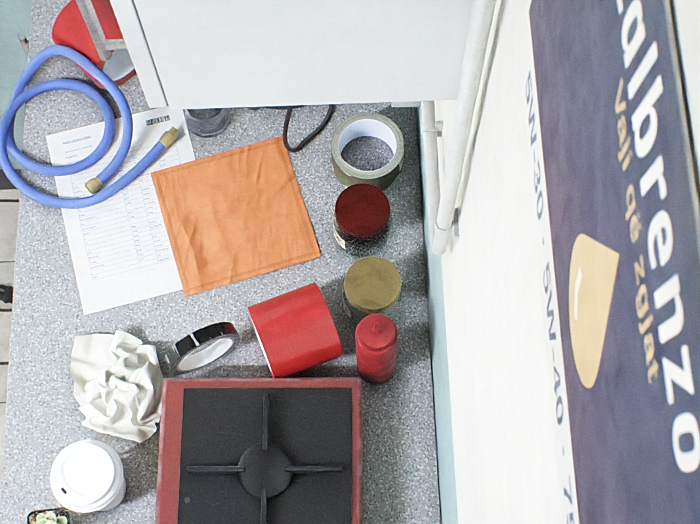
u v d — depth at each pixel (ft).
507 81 2.701
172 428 5.077
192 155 5.783
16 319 5.508
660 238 1.395
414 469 5.273
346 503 4.963
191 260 5.597
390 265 5.242
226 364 5.435
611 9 1.602
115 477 4.870
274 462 4.968
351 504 4.962
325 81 3.541
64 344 5.468
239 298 5.542
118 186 5.680
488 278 3.192
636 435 1.547
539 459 2.435
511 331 2.782
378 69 3.483
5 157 5.741
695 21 1.272
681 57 1.328
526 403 2.586
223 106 3.669
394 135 5.623
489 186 3.099
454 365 4.308
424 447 5.306
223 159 5.776
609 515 1.727
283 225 5.657
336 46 3.348
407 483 5.252
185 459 5.025
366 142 5.810
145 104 5.881
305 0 3.116
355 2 3.135
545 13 2.107
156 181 5.733
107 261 5.600
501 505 3.086
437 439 5.287
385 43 3.342
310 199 5.709
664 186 1.370
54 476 4.847
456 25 3.264
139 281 5.566
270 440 5.052
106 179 5.697
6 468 5.276
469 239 3.639
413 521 5.196
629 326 1.564
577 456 1.956
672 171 1.335
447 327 4.550
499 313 2.988
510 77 2.652
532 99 2.282
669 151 1.344
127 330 5.490
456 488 4.408
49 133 5.828
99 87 5.913
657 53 1.380
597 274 1.751
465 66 2.932
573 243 1.925
